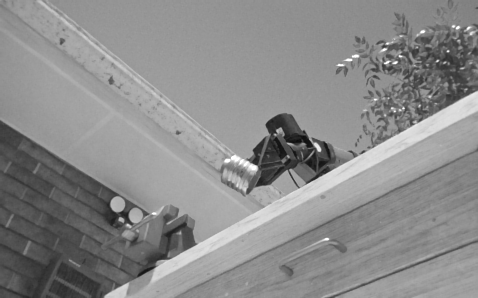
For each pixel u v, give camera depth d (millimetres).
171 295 916
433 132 617
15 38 2039
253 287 774
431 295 668
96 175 2659
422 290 601
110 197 2687
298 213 732
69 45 2190
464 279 637
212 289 847
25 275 2097
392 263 616
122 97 2396
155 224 957
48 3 2128
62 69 2154
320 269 696
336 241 672
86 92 2230
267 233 770
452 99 3629
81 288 2150
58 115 2359
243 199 2818
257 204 2912
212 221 2930
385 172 664
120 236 941
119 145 2493
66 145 2501
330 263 689
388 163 652
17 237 2148
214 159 2686
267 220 754
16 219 2186
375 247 649
